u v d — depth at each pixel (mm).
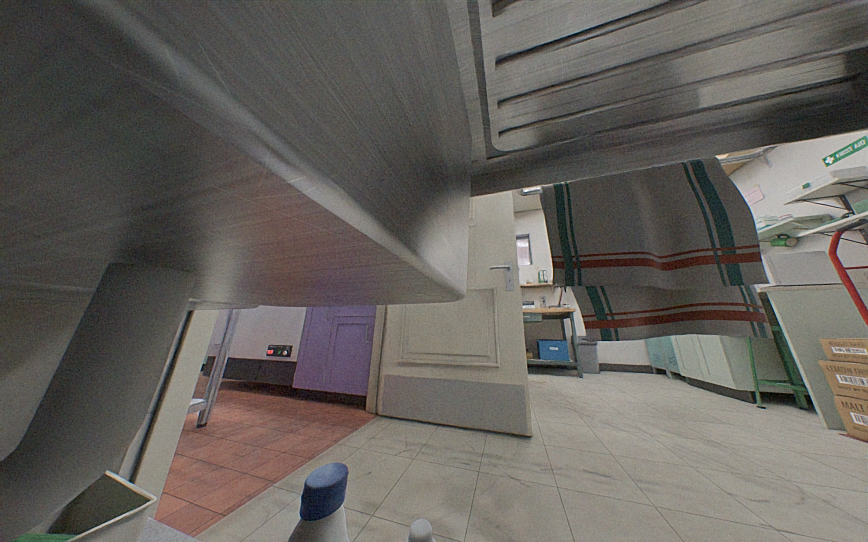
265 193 60
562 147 350
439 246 161
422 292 219
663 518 643
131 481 487
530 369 3060
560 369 3078
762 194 1887
